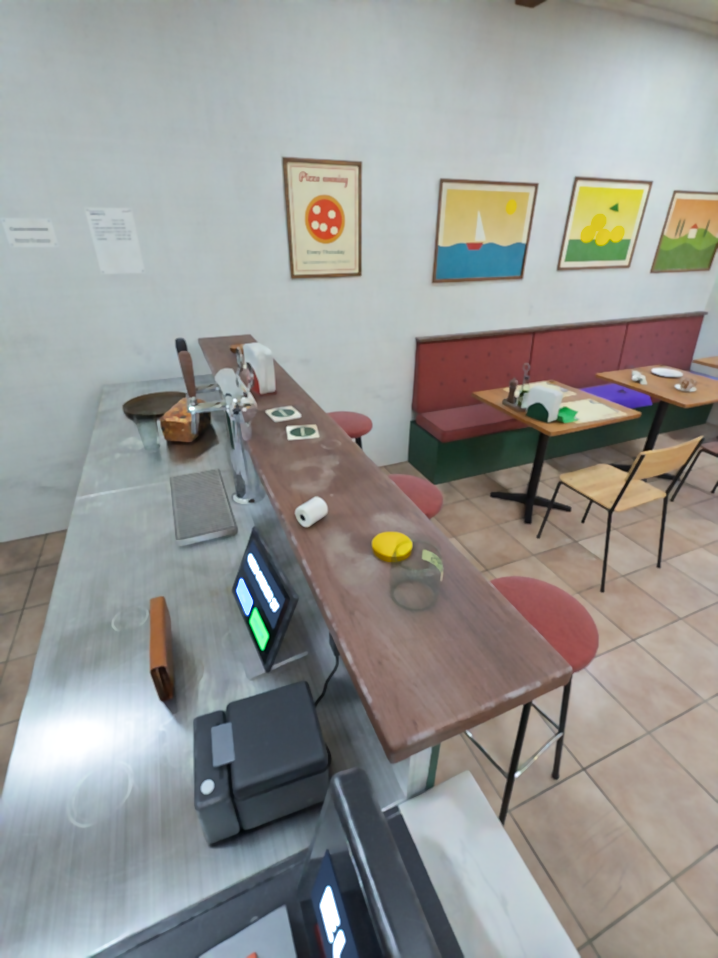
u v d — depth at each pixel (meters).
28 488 2.635
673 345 4.216
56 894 0.606
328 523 0.990
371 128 2.495
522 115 2.790
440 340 3.196
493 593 0.804
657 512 3.037
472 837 0.666
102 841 0.659
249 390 1.245
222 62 2.125
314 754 0.649
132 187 2.202
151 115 2.110
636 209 3.447
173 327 2.553
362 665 0.671
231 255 2.505
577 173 3.118
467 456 3.336
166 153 2.195
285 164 2.396
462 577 0.840
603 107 2.975
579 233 3.341
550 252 3.321
